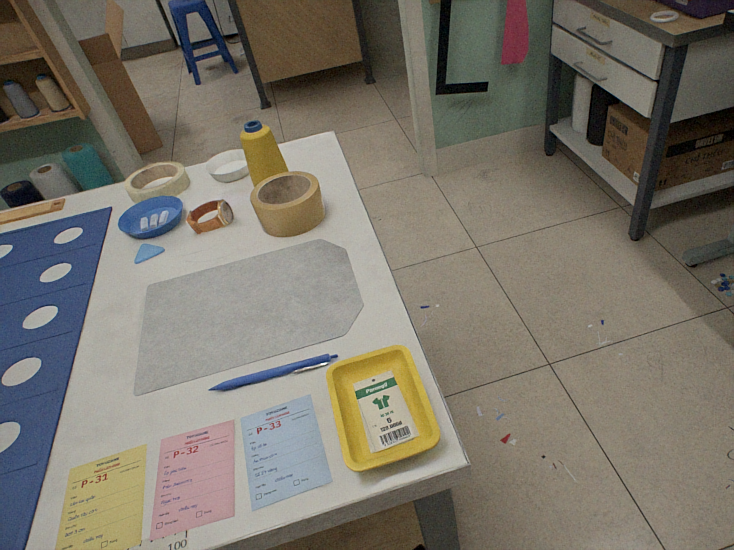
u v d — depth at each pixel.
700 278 1.705
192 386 0.568
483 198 2.170
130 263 0.745
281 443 0.503
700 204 1.978
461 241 1.985
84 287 0.713
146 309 0.667
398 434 0.489
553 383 1.483
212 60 3.836
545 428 1.386
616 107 1.859
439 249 1.966
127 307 0.676
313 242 0.726
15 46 1.612
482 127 2.251
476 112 2.196
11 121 1.692
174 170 0.900
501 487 1.285
